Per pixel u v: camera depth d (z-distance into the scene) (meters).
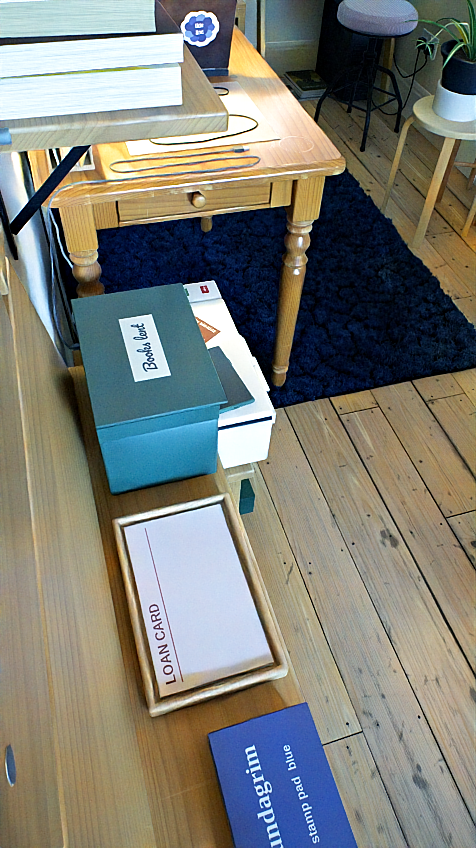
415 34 2.927
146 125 0.505
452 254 2.353
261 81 1.491
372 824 1.141
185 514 0.456
